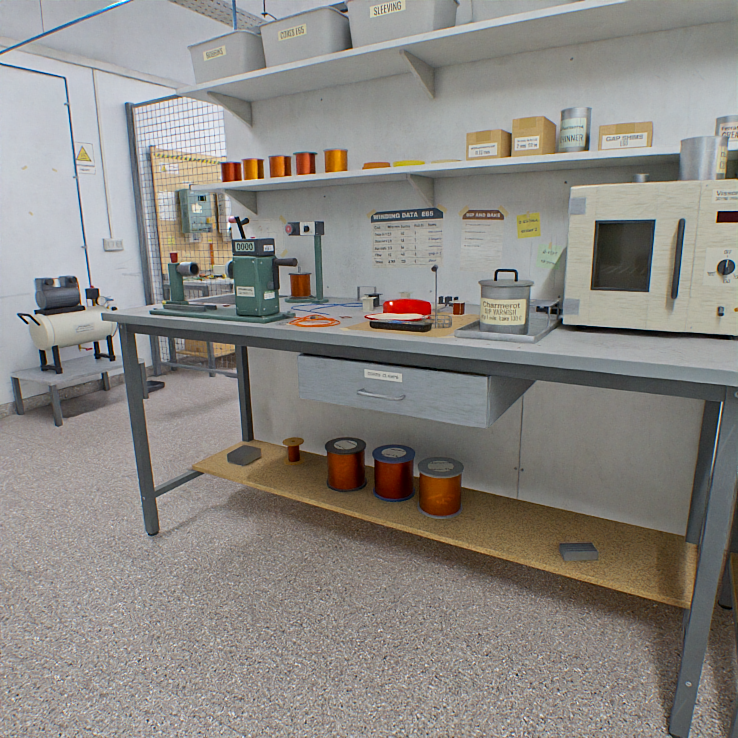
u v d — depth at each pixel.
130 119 4.114
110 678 1.419
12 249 3.529
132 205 4.278
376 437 2.264
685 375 1.007
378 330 1.427
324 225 2.156
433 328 1.441
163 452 2.953
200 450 2.974
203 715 1.306
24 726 1.268
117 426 3.374
